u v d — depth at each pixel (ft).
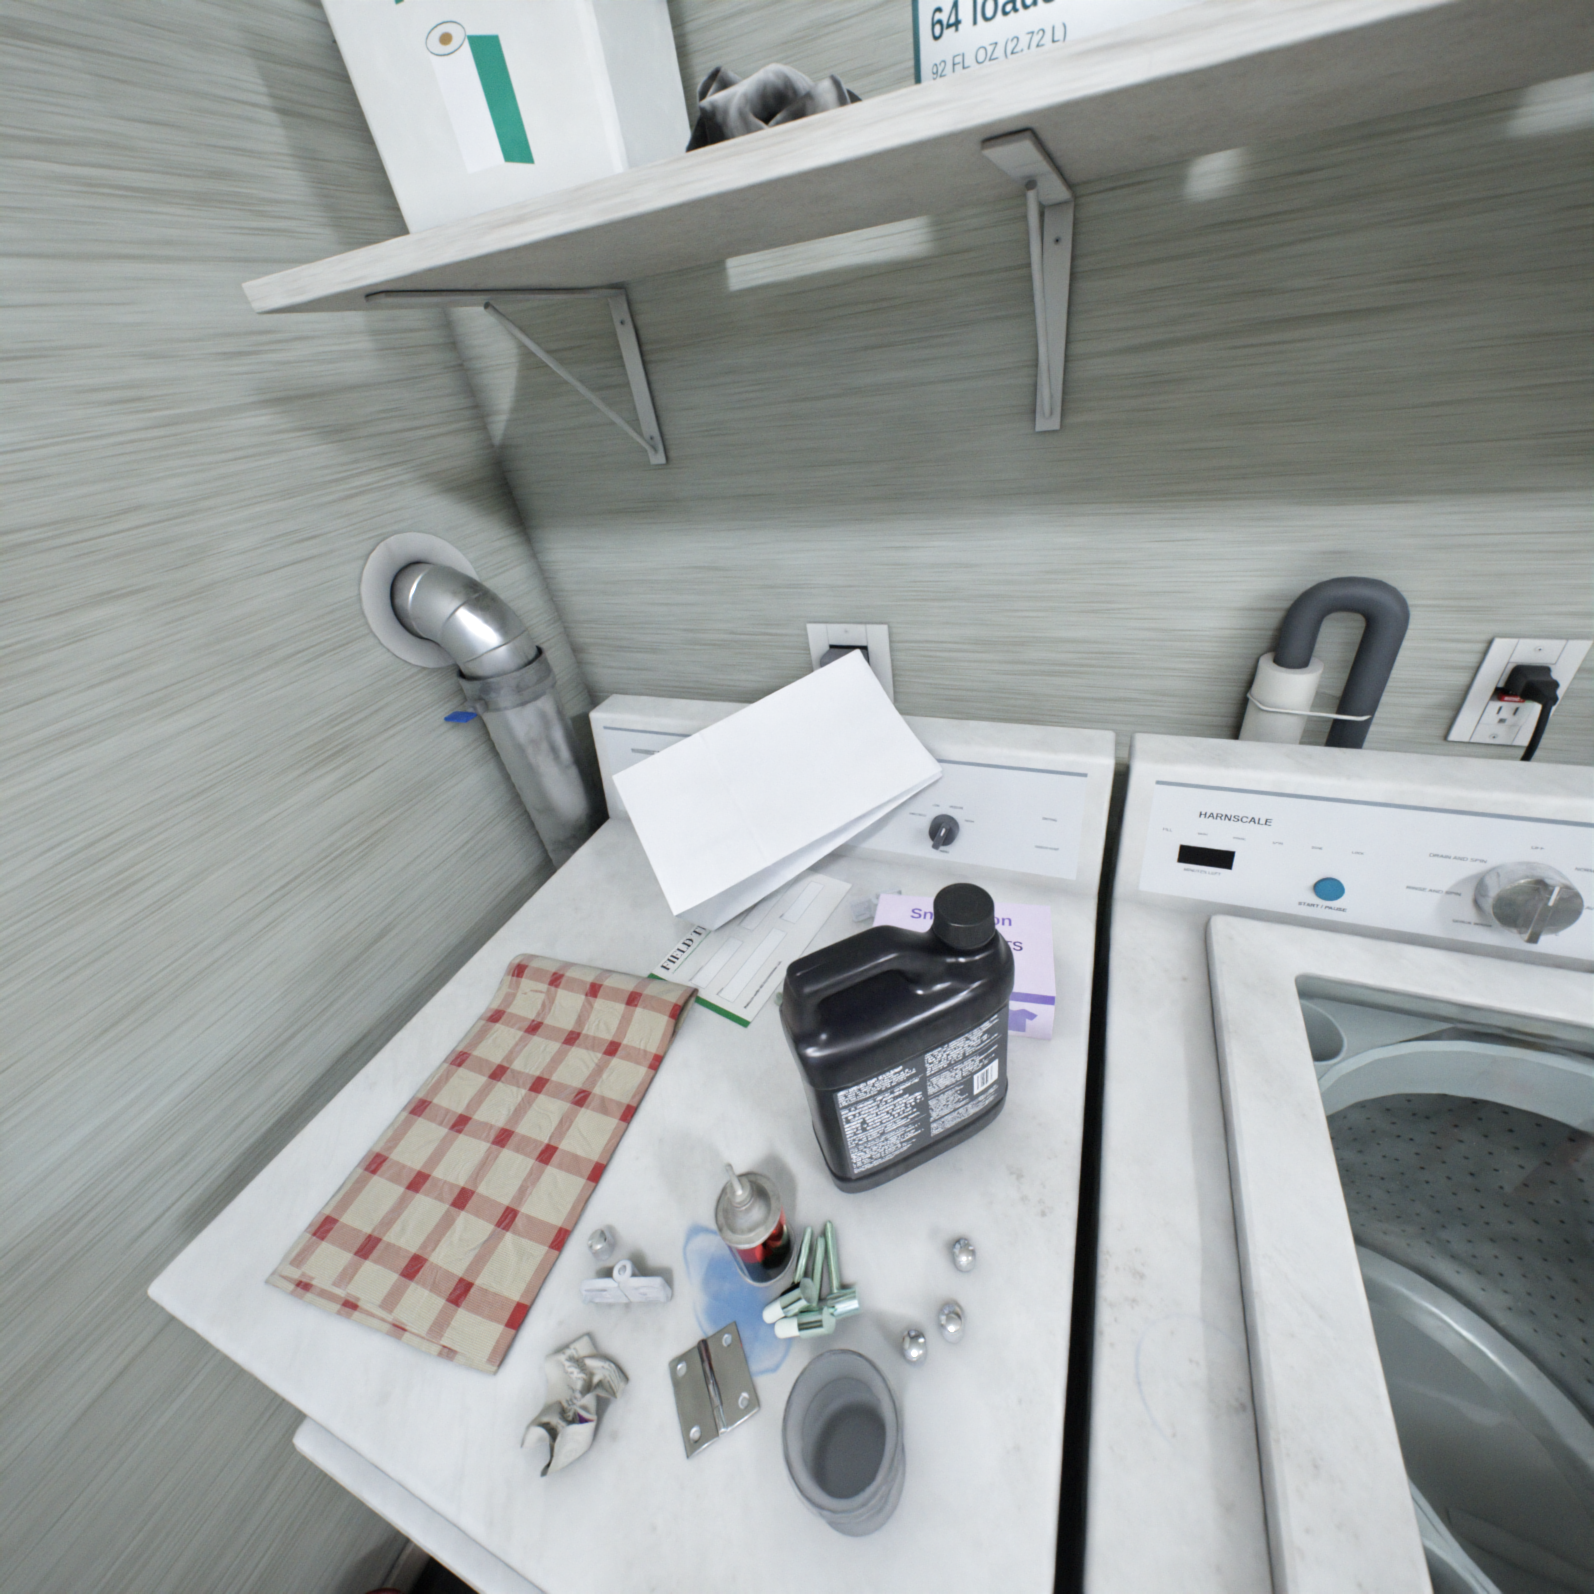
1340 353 1.795
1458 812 1.843
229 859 2.197
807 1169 1.716
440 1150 1.870
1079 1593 1.156
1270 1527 1.111
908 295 2.077
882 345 2.183
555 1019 2.191
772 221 1.507
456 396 2.777
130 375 1.862
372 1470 1.668
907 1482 1.231
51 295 1.711
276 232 2.142
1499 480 1.824
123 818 1.943
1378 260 1.672
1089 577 2.362
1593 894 1.794
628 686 3.535
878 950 1.318
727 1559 1.181
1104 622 2.433
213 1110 2.227
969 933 1.350
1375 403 1.826
